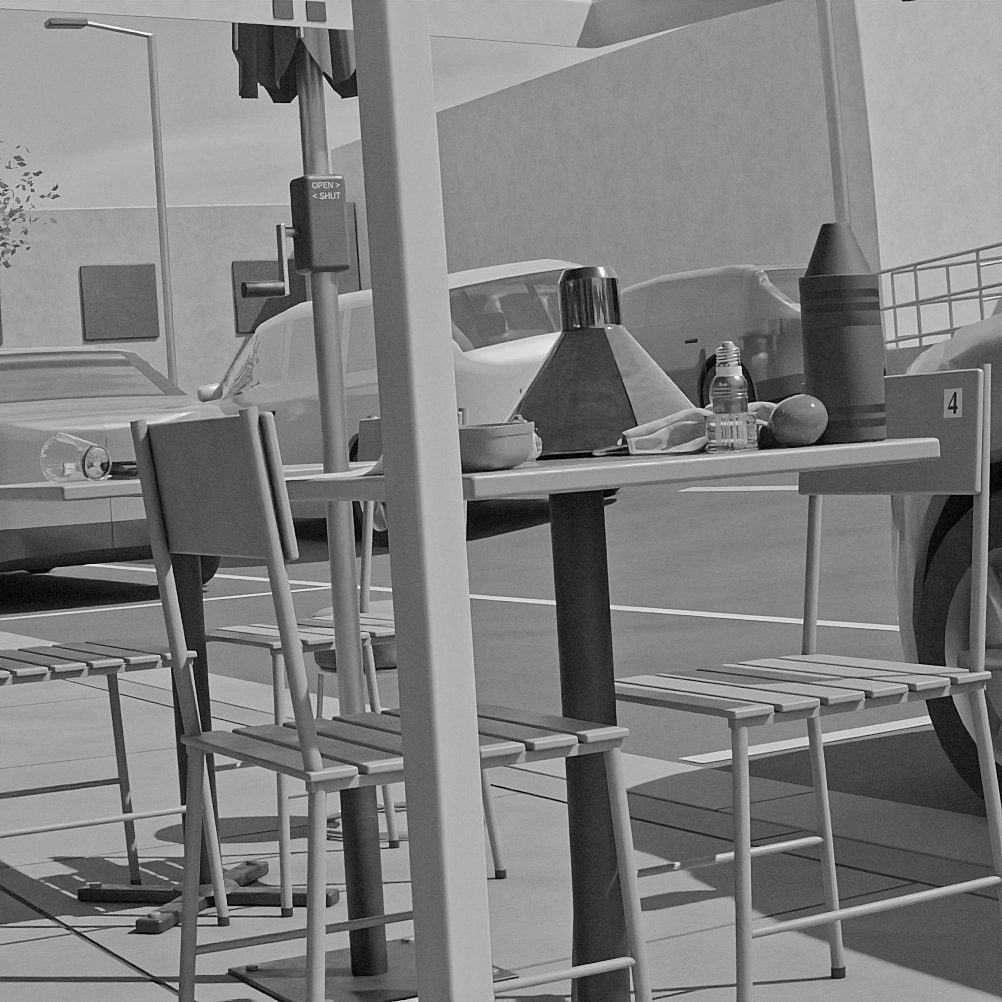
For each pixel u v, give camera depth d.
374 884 3.031
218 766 3.858
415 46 0.682
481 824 0.685
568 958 3.082
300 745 2.124
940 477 2.523
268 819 4.430
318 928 2.108
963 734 3.824
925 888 3.300
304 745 2.119
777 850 2.776
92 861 4.080
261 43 2.982
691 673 2.690
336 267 3.031
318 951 2.106
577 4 1.128
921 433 2.563
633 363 2.571
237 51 3.003
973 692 2.462
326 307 3.035
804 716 2.363
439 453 0.681
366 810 3.028
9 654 3.607
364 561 3.986
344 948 3.208
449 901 0.677
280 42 2.964
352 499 2.315
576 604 2.431
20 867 4.058
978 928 3.009
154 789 4.923
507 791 4.571
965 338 3.834
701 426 2.395
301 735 2.119
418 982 0.689
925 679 2.442
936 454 2.306
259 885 3.760
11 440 10.755
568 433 2.509
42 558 10.829
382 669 4.123
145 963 3.223
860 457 2.262
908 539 4.007
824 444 2.362
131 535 10.968
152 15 0.974
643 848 3.836
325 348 3.035
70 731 6.057
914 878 3.381
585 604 2.429
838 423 2.306
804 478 2.789
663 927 3.215
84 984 3.112
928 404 2.553
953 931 3.008
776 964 2.930
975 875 3.355
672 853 3.769
